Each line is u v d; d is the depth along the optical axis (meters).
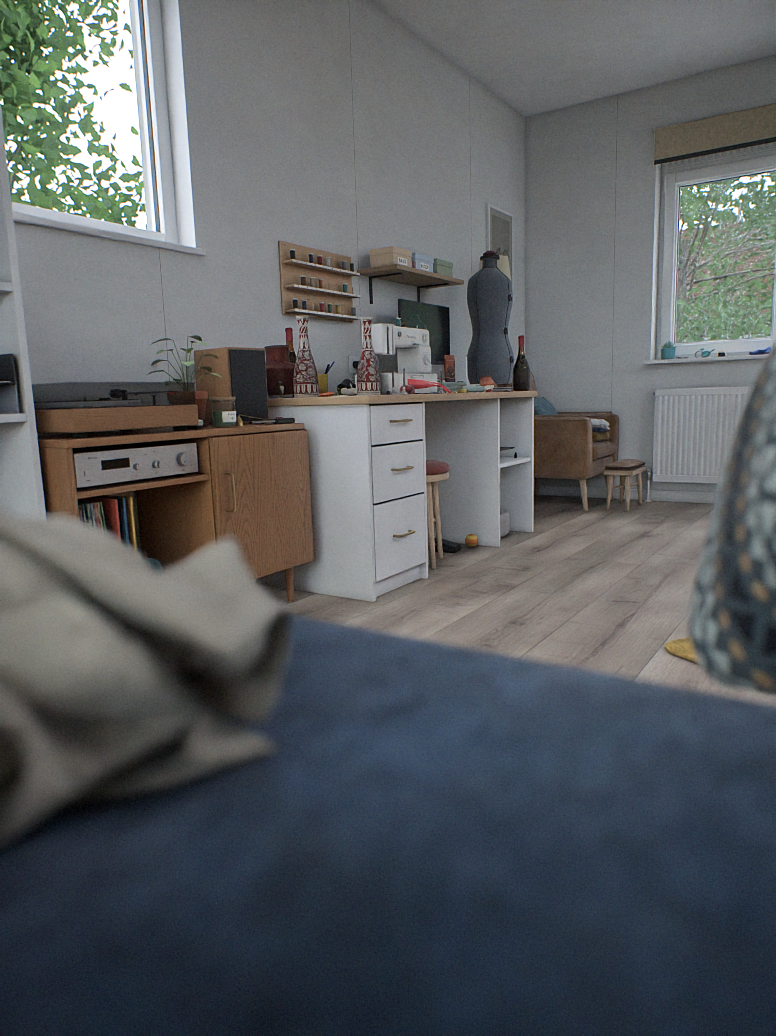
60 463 1.887
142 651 0.245
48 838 0.265
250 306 2.940
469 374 4.112
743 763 0.290
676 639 2.142
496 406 3.467
